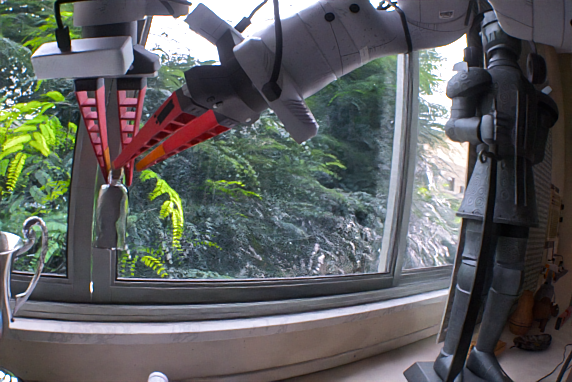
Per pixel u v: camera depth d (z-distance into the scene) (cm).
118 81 30.1
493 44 56.0
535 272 122.8
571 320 99.5
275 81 21.9
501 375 53.4
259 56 21.2
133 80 30.2
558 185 188.0
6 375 28.2
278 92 22.1
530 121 53.1
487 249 51.5
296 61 24.9
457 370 52.4
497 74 54.0
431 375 61.3
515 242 56.3
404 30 24.2
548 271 107.4
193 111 28.3
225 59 29.5
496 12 18.6
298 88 26.2
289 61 24.9
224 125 33.9
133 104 31.7
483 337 60.7
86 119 32.1
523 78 52.1
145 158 36.7
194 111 28.4
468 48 60.1
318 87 27.5
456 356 51.8
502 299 57.6
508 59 54.4
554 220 168.2
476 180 58.9
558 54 196.9
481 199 56.5
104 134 34.3
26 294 31.6
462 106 57.1
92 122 33.8
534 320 104.4
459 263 82.6
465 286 58.3
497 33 53.5
